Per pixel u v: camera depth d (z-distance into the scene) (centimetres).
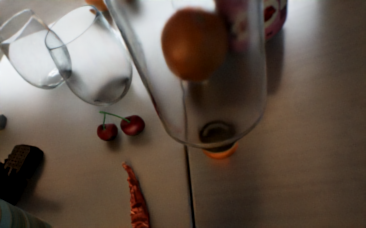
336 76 22.9
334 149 20.1
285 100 23.9
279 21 26.1
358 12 25.1
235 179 22.3
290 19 28.4
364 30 23.9
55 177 32.6
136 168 27.6
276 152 21.9
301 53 25.7
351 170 18.9
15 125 43.3
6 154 40.1
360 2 25.6
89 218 27.1
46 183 32.8
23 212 24.7
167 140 27.7
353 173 18.7
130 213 25.2
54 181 32.3
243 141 23.7
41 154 35.7
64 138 35.7
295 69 25.1
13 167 34.9
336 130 20.7
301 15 28.0
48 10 56.0
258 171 21.8
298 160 20.8
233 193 21.8
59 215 29.2
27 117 42.9
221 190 22.4
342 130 20.5
